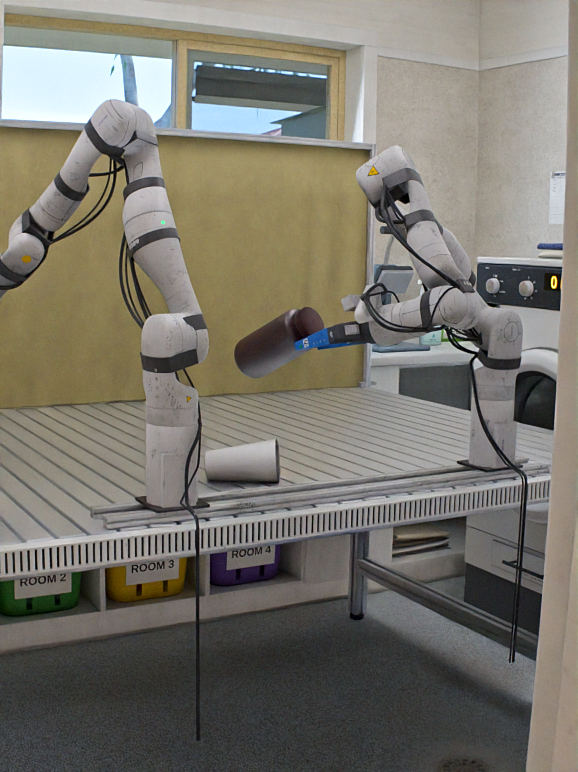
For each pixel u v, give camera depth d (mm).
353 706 2889
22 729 2673
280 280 3339
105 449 2404
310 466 2277
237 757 2573
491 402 2150
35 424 2701
